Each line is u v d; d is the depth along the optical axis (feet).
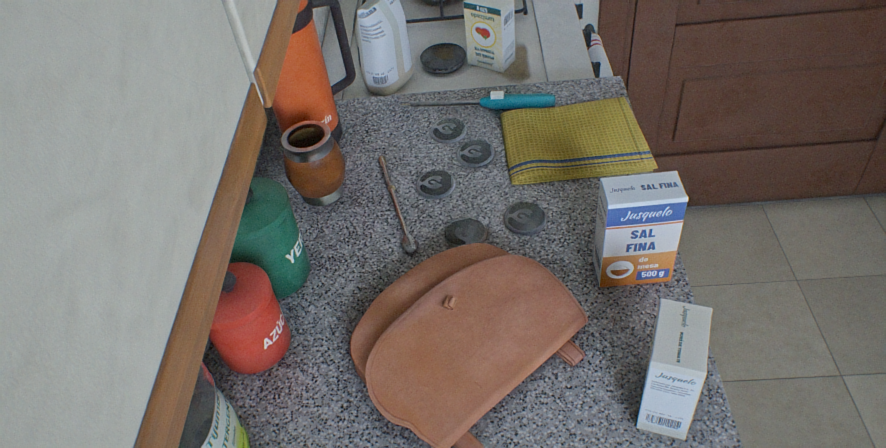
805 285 6.224
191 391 0.465
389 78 3.978
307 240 3.093
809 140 6.427
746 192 6.847
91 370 0.359
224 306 2.425
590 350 2.557
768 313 6.058
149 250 0.429
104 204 0.382
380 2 3.759
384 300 2.688
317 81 3.261
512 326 2.529
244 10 0.641
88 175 0.368
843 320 5.936
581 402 2.416
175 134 0.477
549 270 2.839
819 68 5.864
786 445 5.234
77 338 0.349
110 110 0.395
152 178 0.440
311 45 3.143
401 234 3.062
